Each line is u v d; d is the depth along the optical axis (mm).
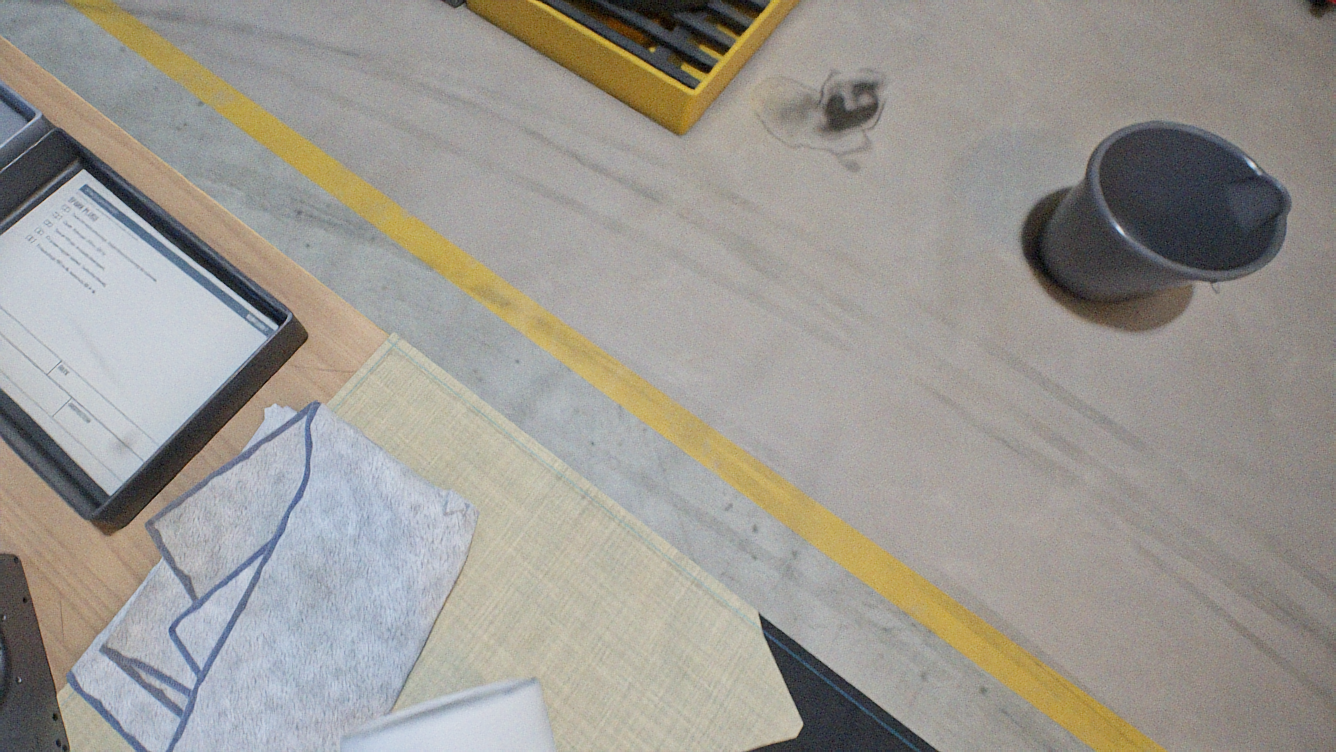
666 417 1369
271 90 1669
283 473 407
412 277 1484
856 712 377
